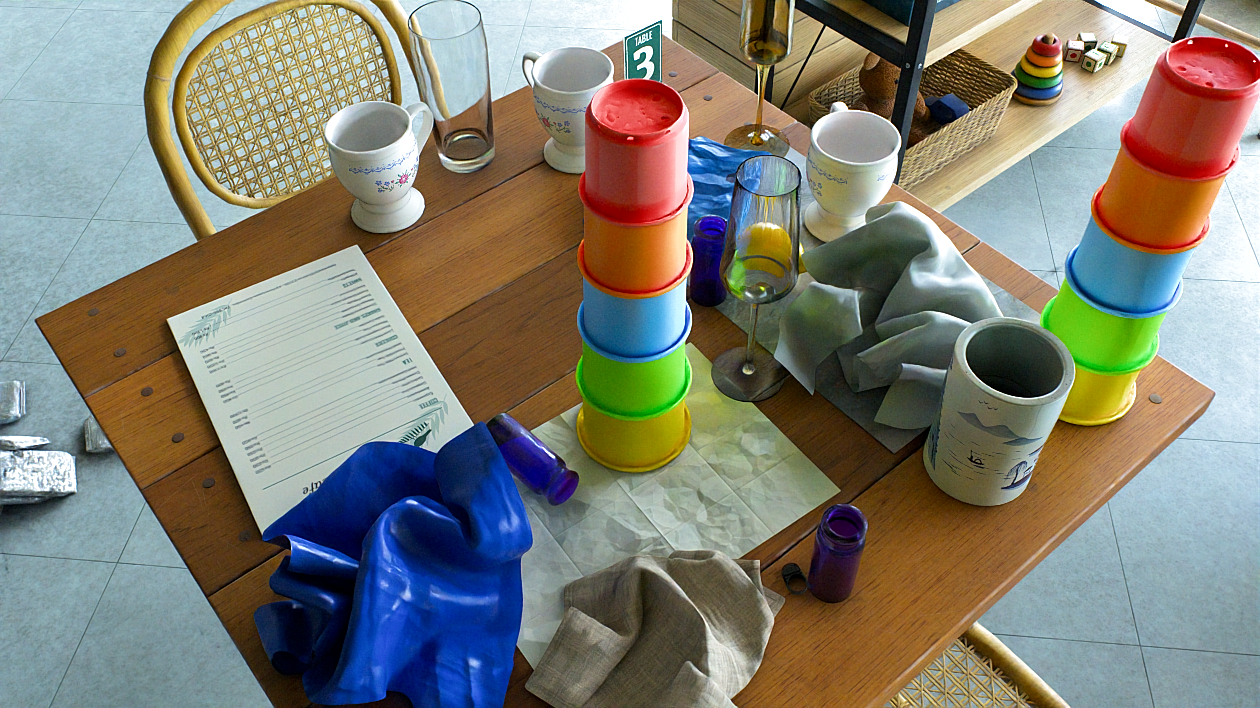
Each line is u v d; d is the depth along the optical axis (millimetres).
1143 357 914
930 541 884
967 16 1756
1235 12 2738
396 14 1410
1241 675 1585
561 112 1135
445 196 1181
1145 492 1797
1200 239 809
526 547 835
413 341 1035
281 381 1005
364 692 771
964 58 2152
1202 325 2040
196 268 1114
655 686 805
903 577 863
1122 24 2427
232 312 1065
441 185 1193
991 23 1764
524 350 1030
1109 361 902
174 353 1037
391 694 807
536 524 902
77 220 2302
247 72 1337
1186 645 1617
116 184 2379
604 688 805
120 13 2842
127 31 2784
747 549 882
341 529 866
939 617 839
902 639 828
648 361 833
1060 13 2462
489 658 813
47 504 1825
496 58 2670
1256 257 2157
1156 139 754
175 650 1645
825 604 848
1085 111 2233
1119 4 2773
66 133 2504
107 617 1684
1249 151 2375
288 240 1139
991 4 1778
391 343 1034
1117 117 2464
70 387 1995
